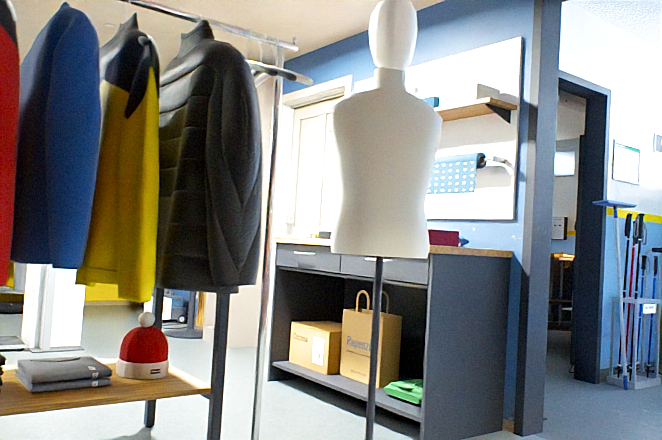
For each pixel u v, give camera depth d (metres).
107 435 2.558
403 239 1.902
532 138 2.979
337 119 1.934
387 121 1.906
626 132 4.494
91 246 1.498
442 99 3.211
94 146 1.321
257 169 1.478
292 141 4.966
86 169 1.302
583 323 4.328
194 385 2.220
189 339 5.013
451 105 3.117
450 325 2.751
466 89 3.067
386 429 2.884
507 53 3.126
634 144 4.568
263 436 2.670
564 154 8.840
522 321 2.945
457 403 2.781
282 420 2.924
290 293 3.796
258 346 1.895
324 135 4.608
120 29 1.655
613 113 4.380
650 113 4.721
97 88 1.340
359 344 3.354
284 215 4.923
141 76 1.474
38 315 4.234
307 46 4.539
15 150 1.229
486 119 3.204
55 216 1.275
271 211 1.914
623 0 3.948
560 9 3.084
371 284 3.845
